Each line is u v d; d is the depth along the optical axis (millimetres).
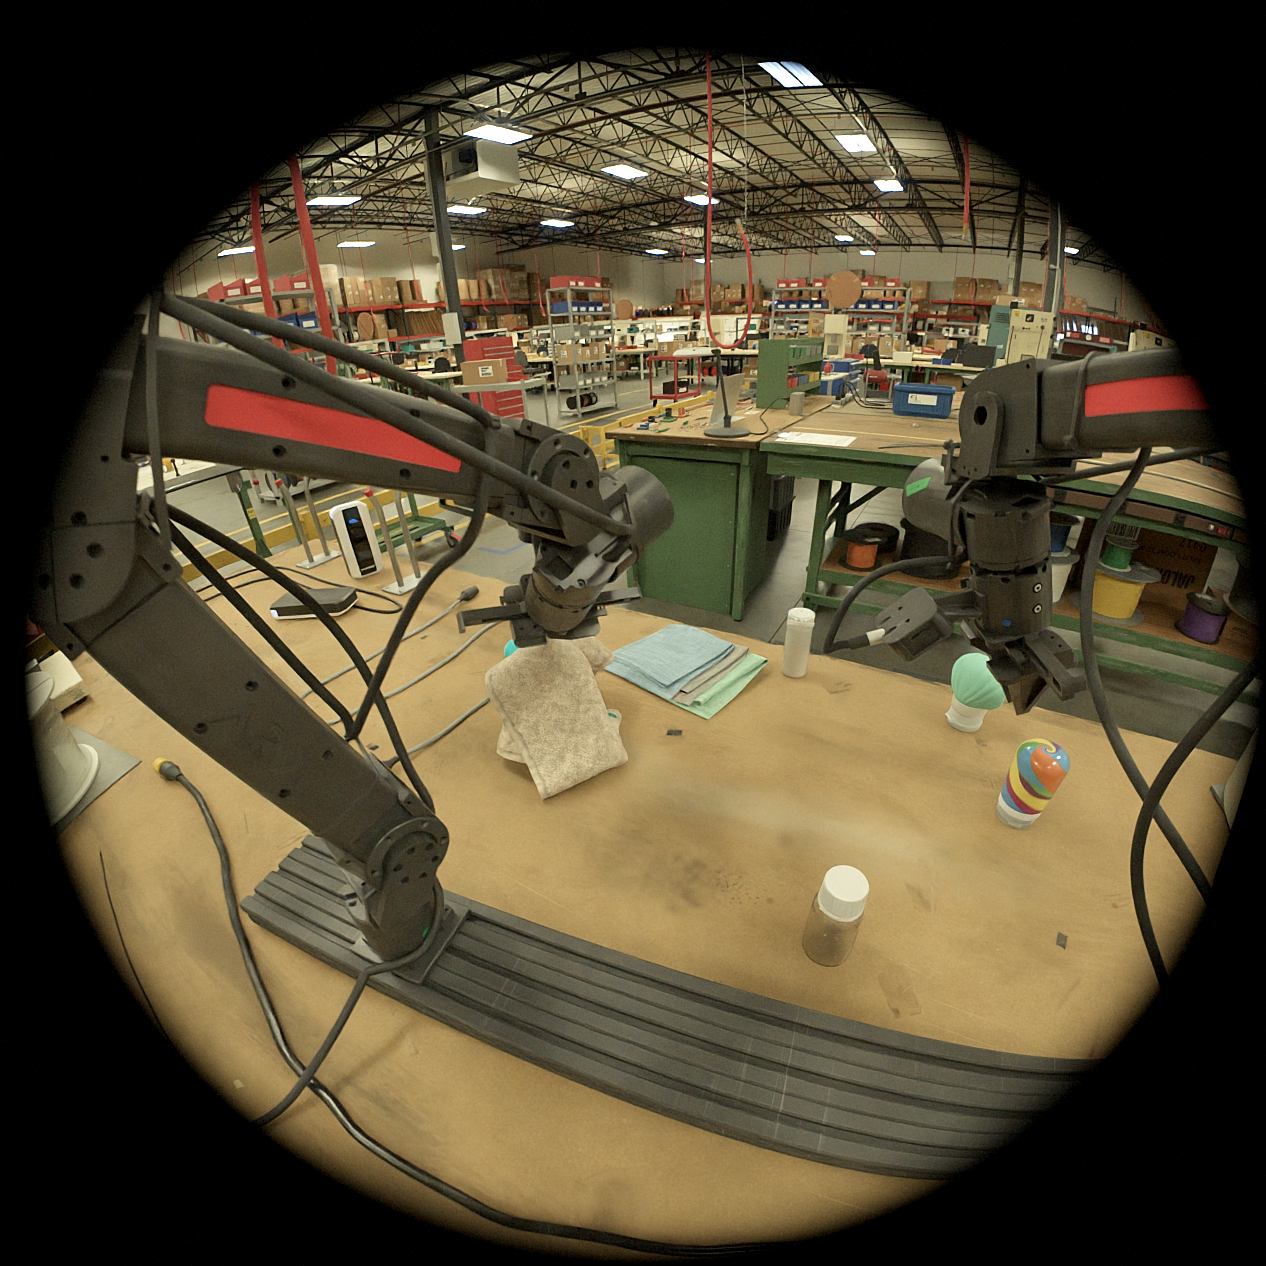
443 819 550
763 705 691
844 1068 314
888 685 716
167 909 448
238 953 417
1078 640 2365
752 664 737
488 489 282
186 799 575
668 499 413
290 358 163
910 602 414
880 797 551
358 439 241
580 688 585
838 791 561
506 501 317
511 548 3645
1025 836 493
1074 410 262
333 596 962
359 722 339
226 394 194
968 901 441
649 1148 304
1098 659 1963
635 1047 334
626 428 2479
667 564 2742
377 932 355
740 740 636
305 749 272
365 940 387
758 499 2654
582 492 339
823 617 2643
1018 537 340
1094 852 467
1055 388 273
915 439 2098
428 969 378
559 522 340
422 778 603
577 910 458
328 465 235
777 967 407
